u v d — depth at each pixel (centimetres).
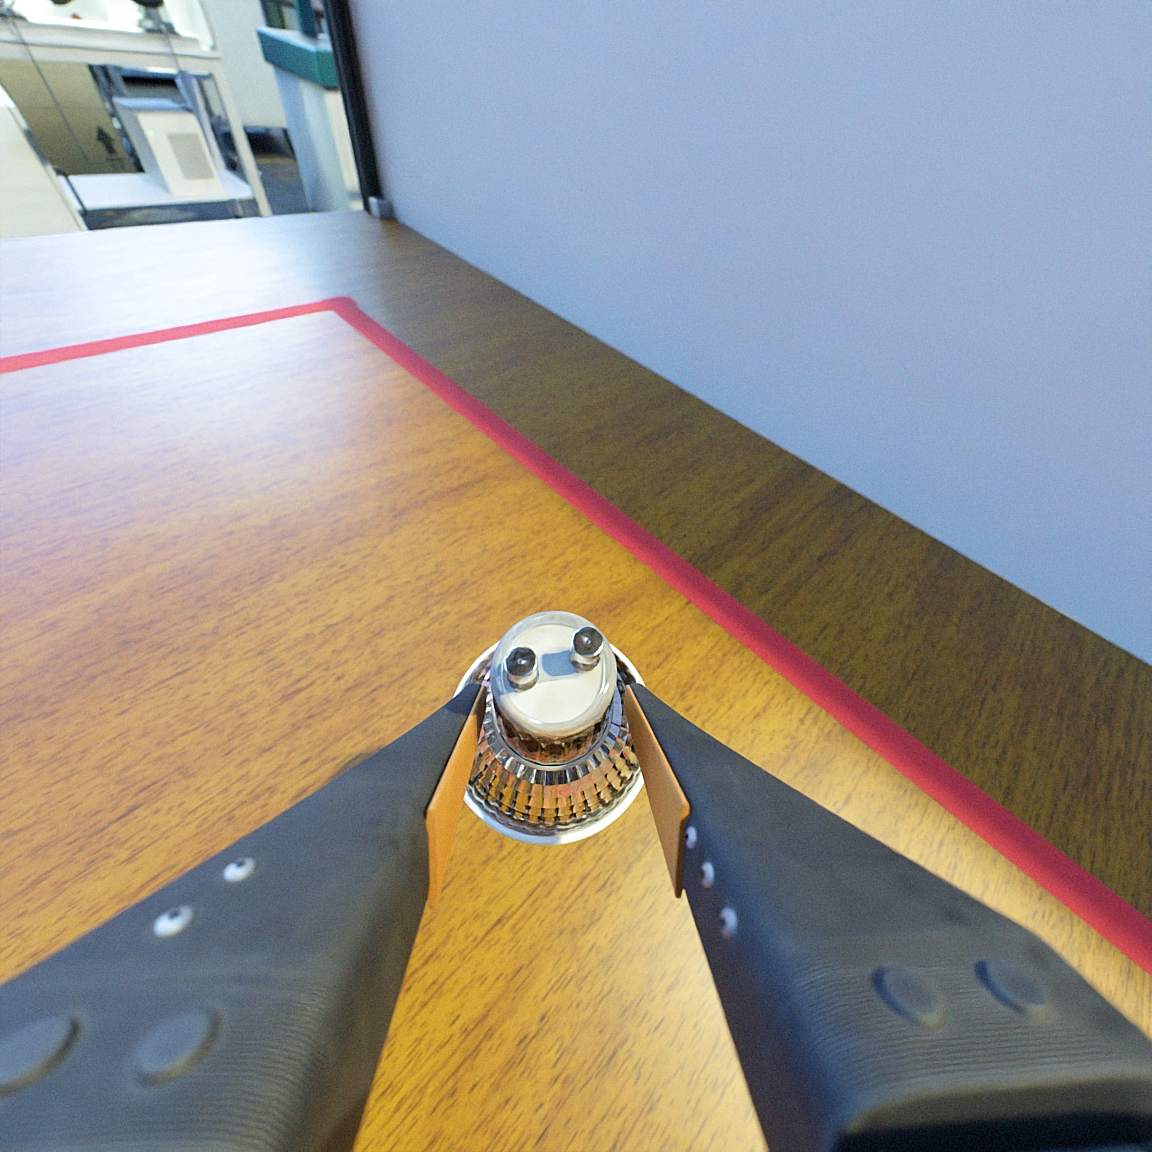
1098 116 29.2
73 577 32.4
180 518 36.9
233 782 25.8
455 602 35.2
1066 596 42.3
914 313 40.3
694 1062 21.1
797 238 43.8
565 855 25.6
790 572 41.9
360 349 56.7
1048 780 32.3
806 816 6.4
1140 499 36.0
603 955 23.1
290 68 225.8
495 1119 19.3
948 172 34.9
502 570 37.8
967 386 40.1
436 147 71.7
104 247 65.1
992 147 32.8
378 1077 19.6
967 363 39.4
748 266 48.0
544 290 70.1
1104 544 38.8
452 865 24.7
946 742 33.1
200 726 27.4
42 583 31.8
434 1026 20.8
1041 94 30.3
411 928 5.7
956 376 40.3
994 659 38.6
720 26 40.3
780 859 5.5
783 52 38.2
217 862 5.2
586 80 50.6
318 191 268.4
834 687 34.8
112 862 22.9
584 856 25.7
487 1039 20.7
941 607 41.6
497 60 57.1
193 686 28.8
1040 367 36.4
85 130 266.6
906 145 35.8
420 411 50.2
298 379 51.0
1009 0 29.5
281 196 328.2
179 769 25.9
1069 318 34.1
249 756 26.7
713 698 32.9
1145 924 27.2
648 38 44.6
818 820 6.3
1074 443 37.1
